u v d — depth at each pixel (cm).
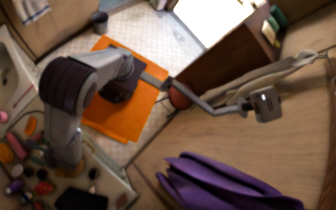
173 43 197.0
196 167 47.9
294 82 50.8
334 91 27.6
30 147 26.4
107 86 61.8
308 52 41.4
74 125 18.6
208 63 108.9
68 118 15.5
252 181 27.0
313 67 44.8
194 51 209.9
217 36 241.4
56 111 14.5
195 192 36.2
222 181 33.6
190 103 139.9
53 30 106.9
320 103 32.1
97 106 70.6
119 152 144.0
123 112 75.7
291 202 16.7
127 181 98.4
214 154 59.7
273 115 31.7
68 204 53.8
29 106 57.4
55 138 16.3
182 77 145.2
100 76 22.4
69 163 26.5
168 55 189.7
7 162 43.2
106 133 141.1
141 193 75.0
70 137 18.3
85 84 14.6
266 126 47.7
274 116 31.6
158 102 172.0
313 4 71.8
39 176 50.8
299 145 30.5
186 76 139.6
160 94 174.9
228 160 50.1
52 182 55.9
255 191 24.8
